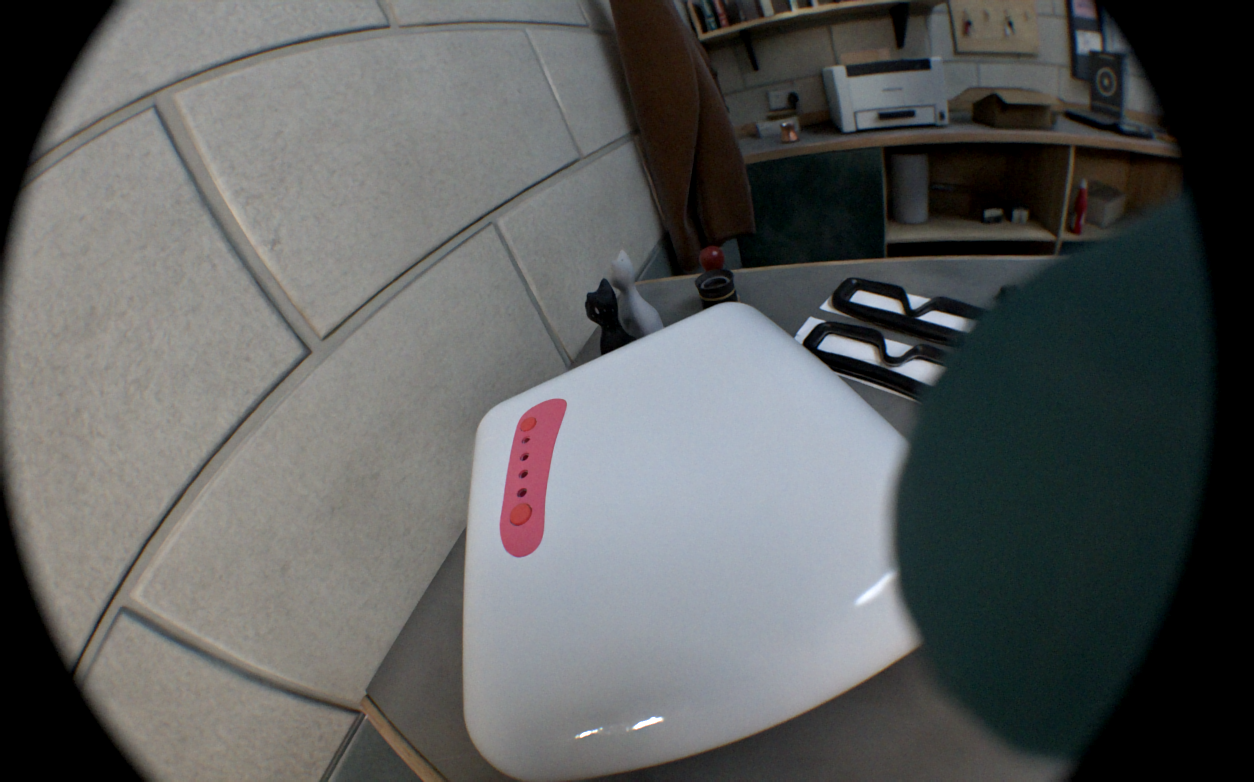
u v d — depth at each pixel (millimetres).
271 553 180
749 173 1232
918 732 96
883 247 1177
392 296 276
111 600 78
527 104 398
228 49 123
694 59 513
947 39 813
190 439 143
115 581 83
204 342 152
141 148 96
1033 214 891
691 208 706
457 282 330
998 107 673
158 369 126
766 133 1353
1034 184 831
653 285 560
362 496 247
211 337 156
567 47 463
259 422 185
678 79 512
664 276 758
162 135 106
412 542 281
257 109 157
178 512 131
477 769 152
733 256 1365
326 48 187
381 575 251
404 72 253
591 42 521
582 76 499
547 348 444
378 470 261
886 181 1380
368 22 211
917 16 817
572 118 480
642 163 687
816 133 1180
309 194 205
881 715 113
